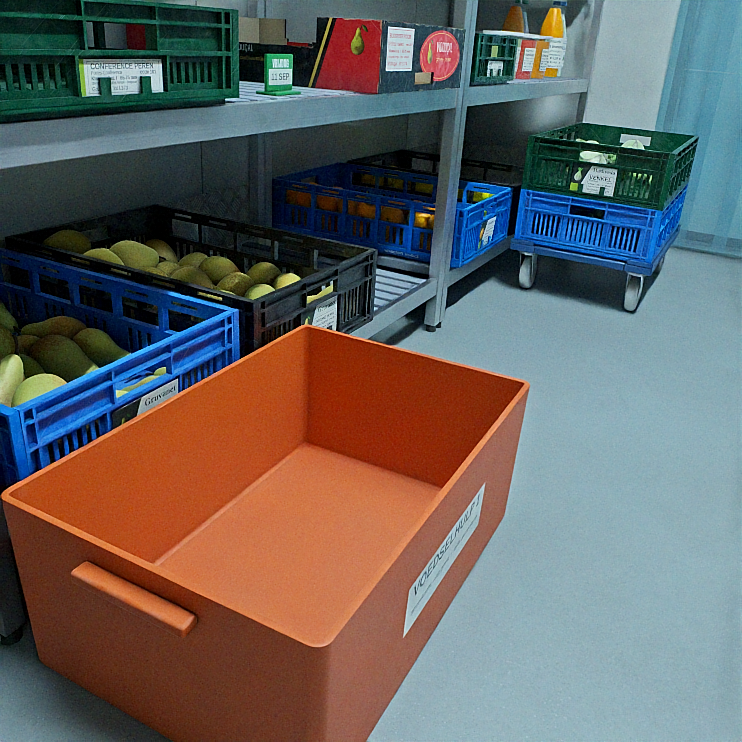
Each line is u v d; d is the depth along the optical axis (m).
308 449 1.290
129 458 0.898
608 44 2.716
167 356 0.956
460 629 0.929
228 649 0.639
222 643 0.640
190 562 1.000
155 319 1.241
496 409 1.099
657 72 2.669
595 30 2.572
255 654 0.622
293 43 1.729
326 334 1.201
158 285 1.205
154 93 0.820
